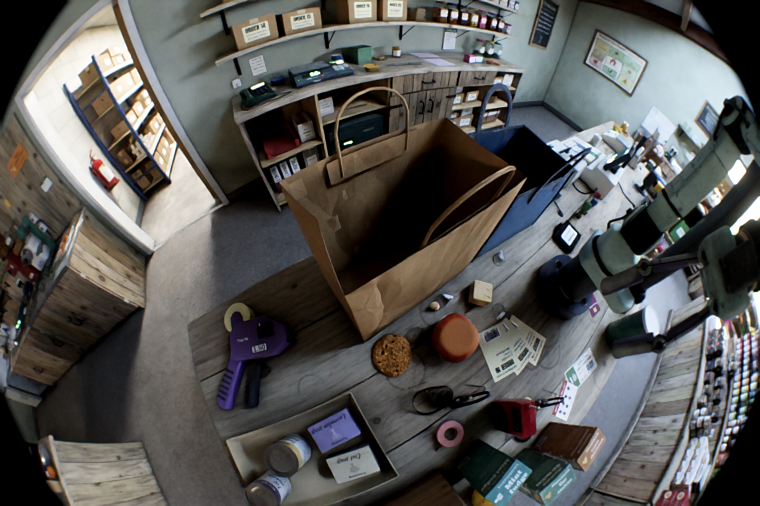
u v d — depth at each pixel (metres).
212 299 1.414
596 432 0.205
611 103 1.993
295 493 0.283
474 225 0.257
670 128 1.181
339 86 1.186
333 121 1.419
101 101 0.810
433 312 0.478
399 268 0.210
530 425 0.263
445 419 0.369
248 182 1.849
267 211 1.804
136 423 0.839
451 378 0.410
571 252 0.533
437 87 1.549
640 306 1.312
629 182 0.789
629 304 0.280
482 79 1.609
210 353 0.418
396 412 0.380
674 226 1.535
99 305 0.912
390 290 0.250
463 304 0.486
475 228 0.276
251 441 0.332
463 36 1.607
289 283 0.509
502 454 0.247
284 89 1.155
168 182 2.072
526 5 1.342
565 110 2.891
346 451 0.322
